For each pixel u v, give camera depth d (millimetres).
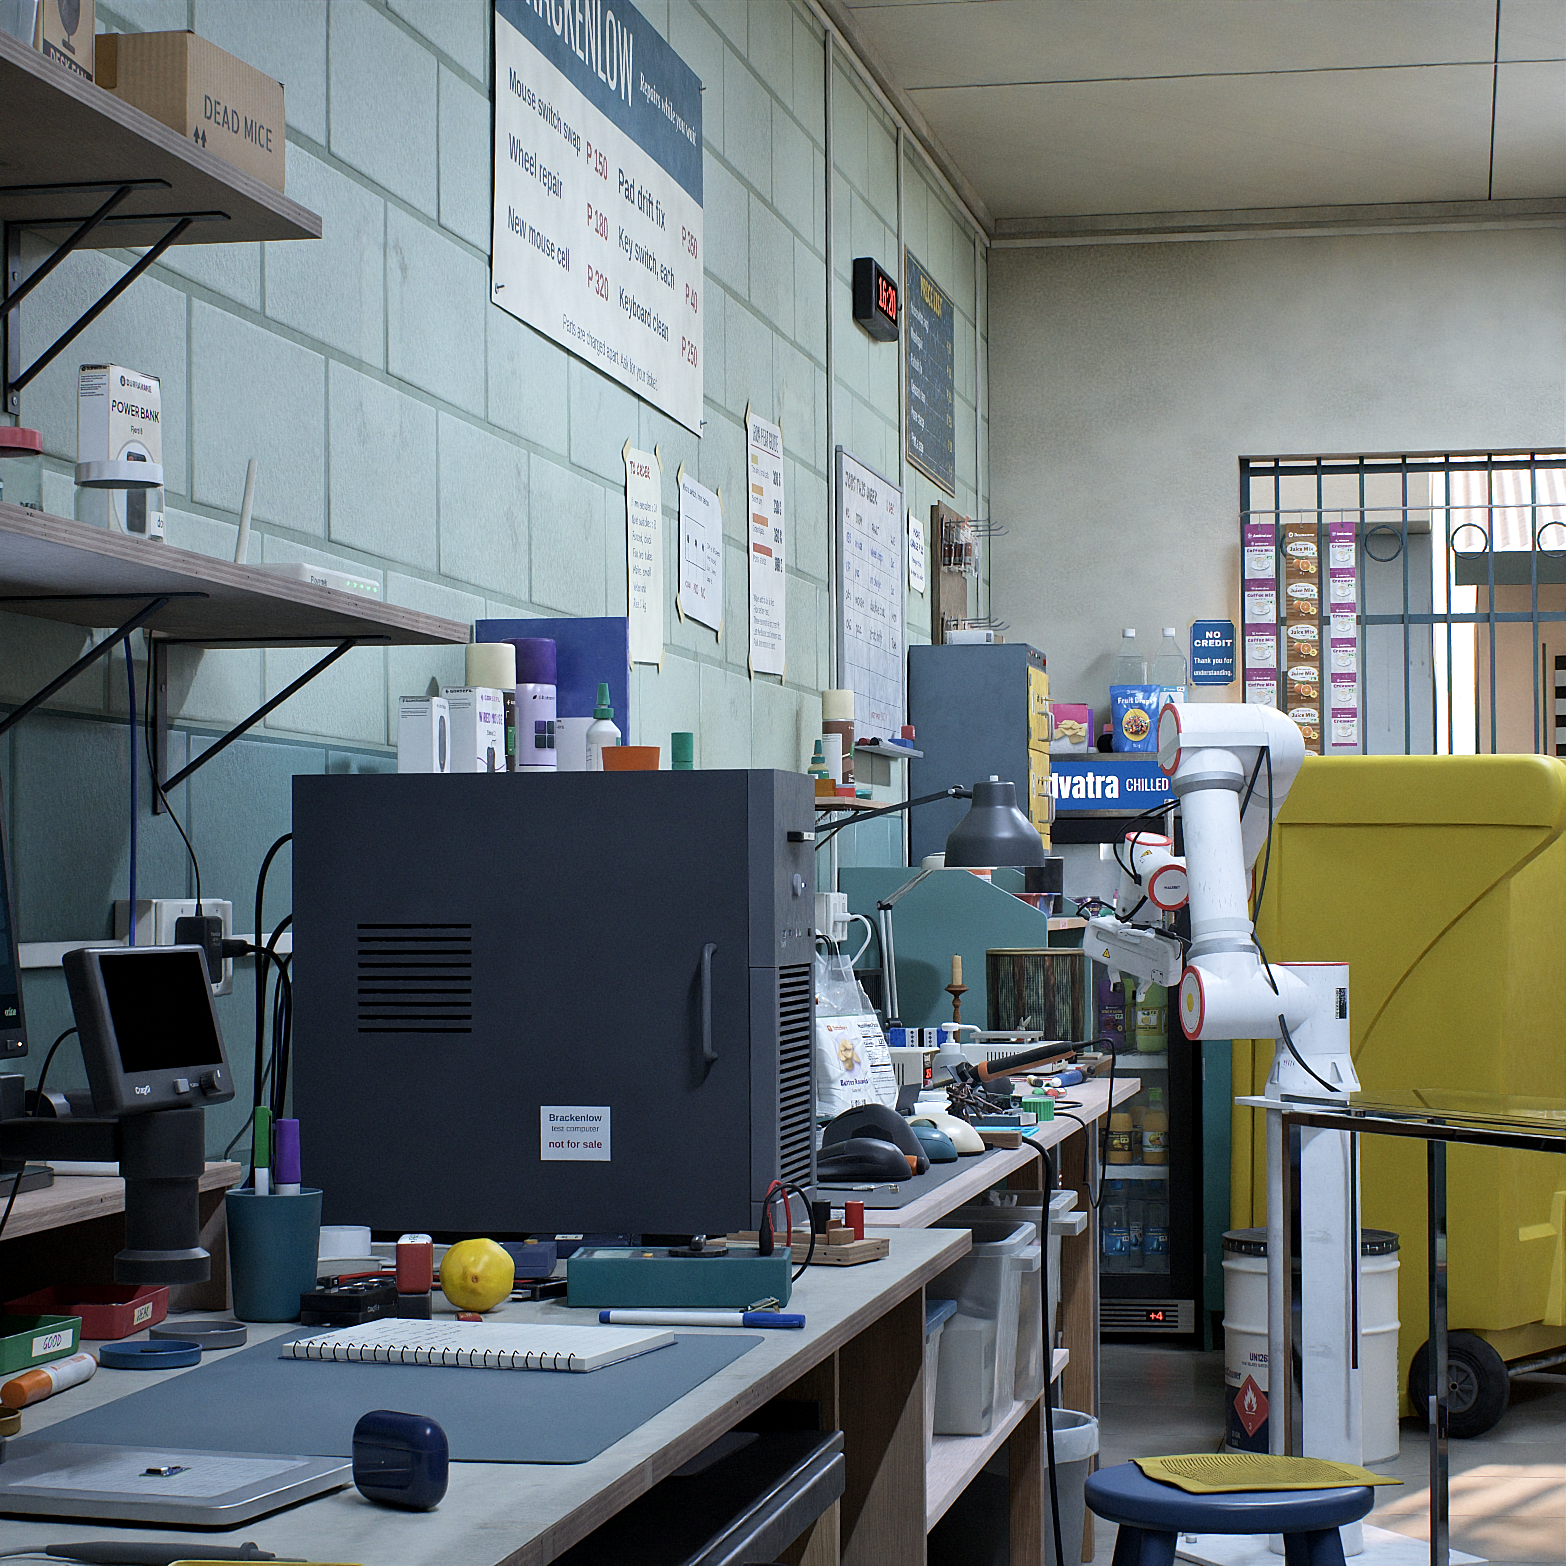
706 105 5453
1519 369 8488
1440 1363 4743
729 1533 2219
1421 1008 6786
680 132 5246
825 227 6488
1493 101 7430
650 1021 2957
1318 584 8641
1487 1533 5702
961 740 7314
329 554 3603
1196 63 7077
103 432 2664
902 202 7334
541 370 4449
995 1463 4906
